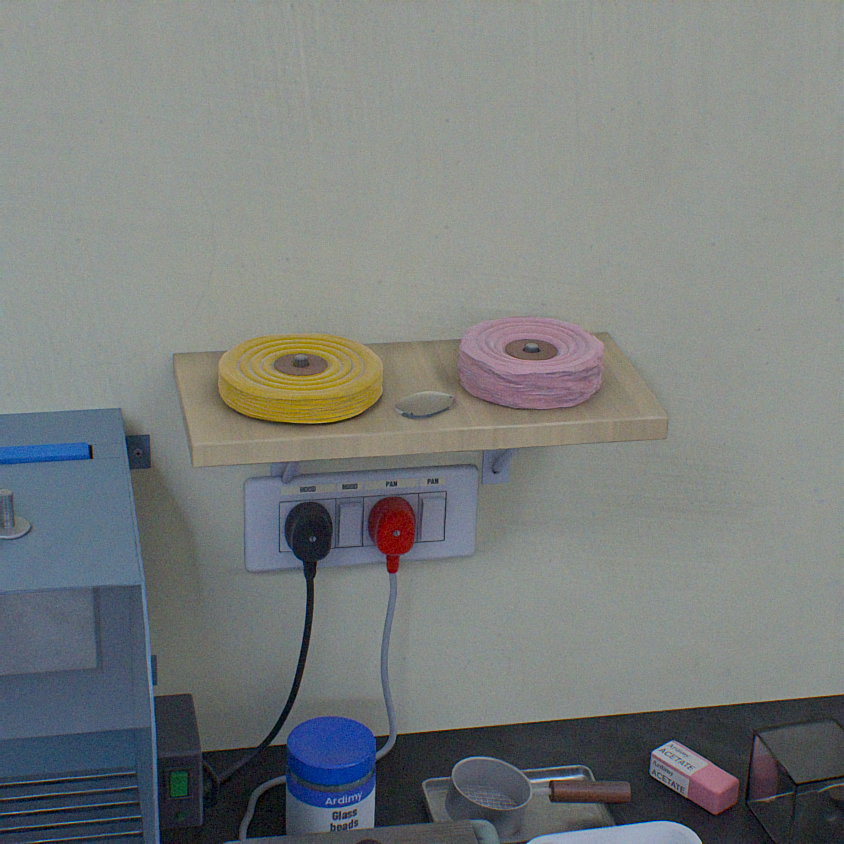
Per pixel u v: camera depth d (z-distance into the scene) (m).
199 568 1.616
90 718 1.550
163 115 1.441
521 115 1.498
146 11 1.405
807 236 1.595
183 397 1.452
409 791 1.656
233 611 1.641
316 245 1.511
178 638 1.642
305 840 1.434
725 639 1.759
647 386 1.626
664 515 1.687
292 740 1.554
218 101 1.445
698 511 1.692
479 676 1.722
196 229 1.485
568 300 1.576
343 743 1.554
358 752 1.544
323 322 1.541
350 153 1.483
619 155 1.529
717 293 1.601
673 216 1.562
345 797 1.538
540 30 1.471
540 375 1.441
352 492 1.604
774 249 1.594
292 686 1.657
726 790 1.634
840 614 1.773
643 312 1.595
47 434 1.490
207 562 1.615
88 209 1.461
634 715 1.771
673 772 1.661
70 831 1.499
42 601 1.504
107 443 1.479
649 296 1.590
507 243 1.543
